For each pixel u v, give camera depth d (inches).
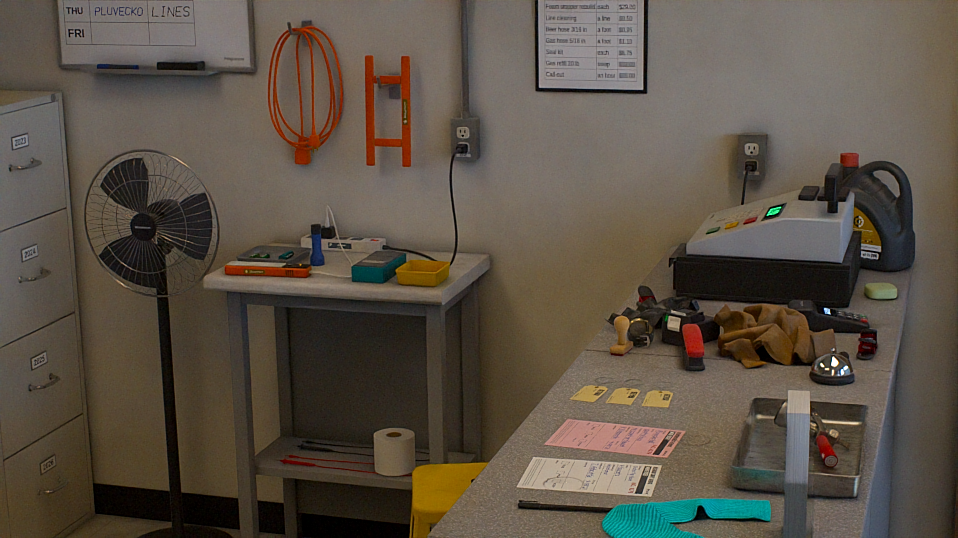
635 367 124.08
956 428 161.27
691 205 164.02
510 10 164.88
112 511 194.11
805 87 157.81
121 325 187.72
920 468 163.33
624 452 105.59
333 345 177.46
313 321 177.50
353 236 176.14
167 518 191.96
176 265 183.63
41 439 182.00
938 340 159.74
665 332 129.90
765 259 141.63
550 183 167.96
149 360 187.70
